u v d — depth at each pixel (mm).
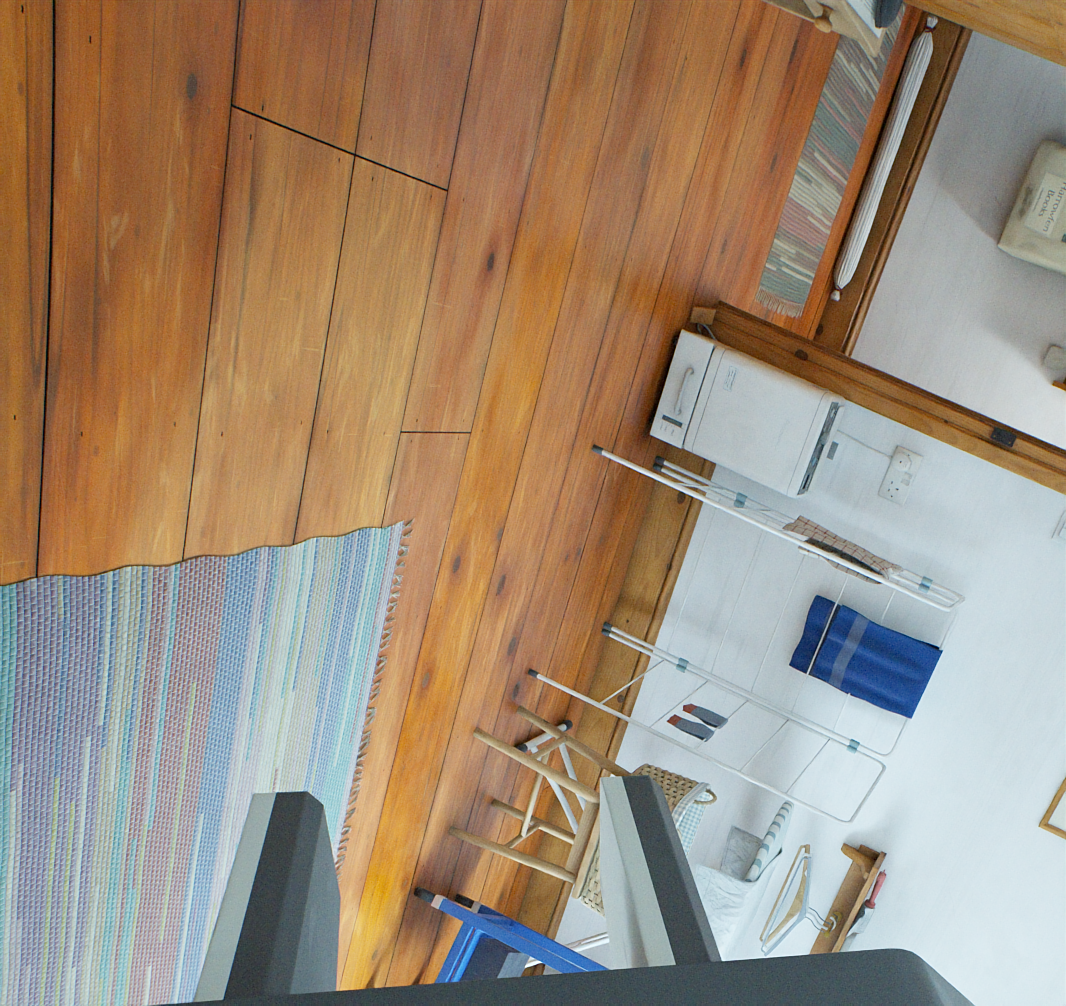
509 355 2513
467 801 3463
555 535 3171
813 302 4425
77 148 1404
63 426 1547
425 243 2075
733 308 3504
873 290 4530
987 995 4048
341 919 3023
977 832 3840
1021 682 3617
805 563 3681
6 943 1886
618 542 3646
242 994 121
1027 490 3410
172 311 1627
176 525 1815
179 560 1856
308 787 2543
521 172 2254
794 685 3841
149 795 2046
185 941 2370
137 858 2097
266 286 1769
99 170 1441
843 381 3431
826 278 4441
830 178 3944
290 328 1855
